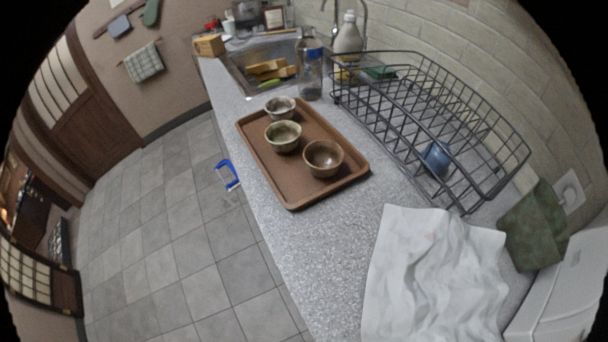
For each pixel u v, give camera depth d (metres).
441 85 0.389
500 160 0.356
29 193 1.024
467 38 0.240
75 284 1.036
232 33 0.826
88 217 1.448
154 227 1.339
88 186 1.549
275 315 1.074
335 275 0.287
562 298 0.107
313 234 0.314
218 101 0.487
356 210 0.327
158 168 1.593
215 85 0.536
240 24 0.847
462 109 0.399
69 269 1.030
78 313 0.926
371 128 0.405
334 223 0.320
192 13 0.896
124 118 1.335
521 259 0.237
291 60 0.821
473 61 0.274
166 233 1.312
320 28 0.710
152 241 1.291
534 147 0.235
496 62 0.215
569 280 0.109
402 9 0.330
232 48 0.711
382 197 0.334
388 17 0.394
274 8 0.642
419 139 0.392
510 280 0.250
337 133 0.370
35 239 1.250
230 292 1.135
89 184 1.544
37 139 0.578
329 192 0.330
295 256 0.301
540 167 0.237
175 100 1.563
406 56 0.459
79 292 1.053
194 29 1.047
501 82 0.238
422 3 0.260
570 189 0.147
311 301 0.274
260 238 1.265
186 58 1.257
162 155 1.662
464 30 0.229
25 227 0.941
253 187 0.354
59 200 1.333
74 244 1.320
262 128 0.410
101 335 0.957
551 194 0.192
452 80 0.372
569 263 0.131
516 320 0.194
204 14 0.961
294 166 0.361
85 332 0.937
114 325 1.010
